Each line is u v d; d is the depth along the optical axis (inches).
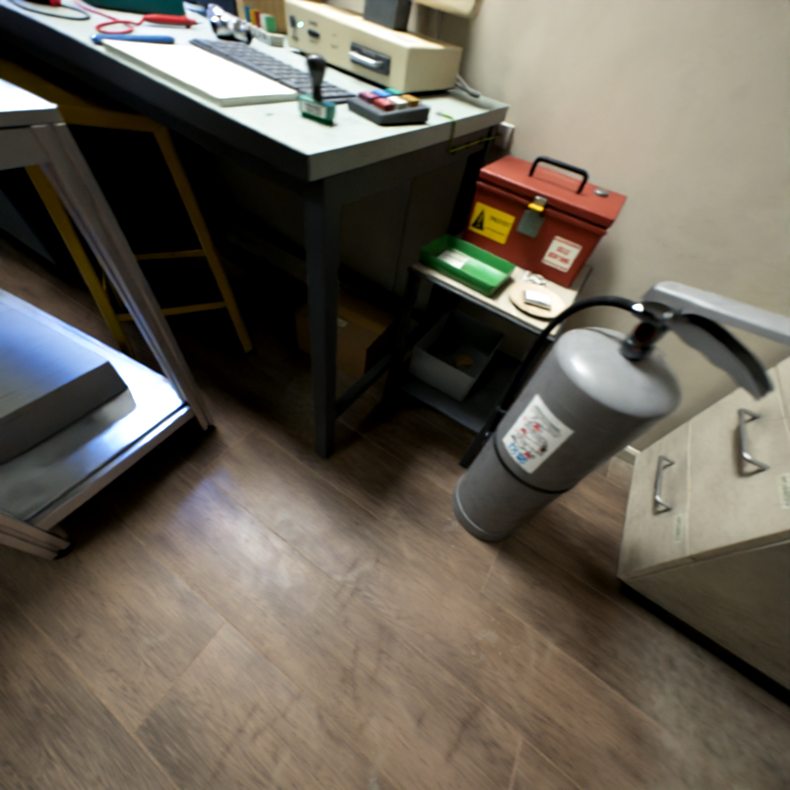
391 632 30.31
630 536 35.60
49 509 27.24
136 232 52.12
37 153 17.83
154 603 28.90
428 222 42.02
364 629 30.11
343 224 49.13
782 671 29.86
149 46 19.33
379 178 20.74
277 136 15.75
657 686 31.45
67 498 27.90
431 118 23.07
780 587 24.81
